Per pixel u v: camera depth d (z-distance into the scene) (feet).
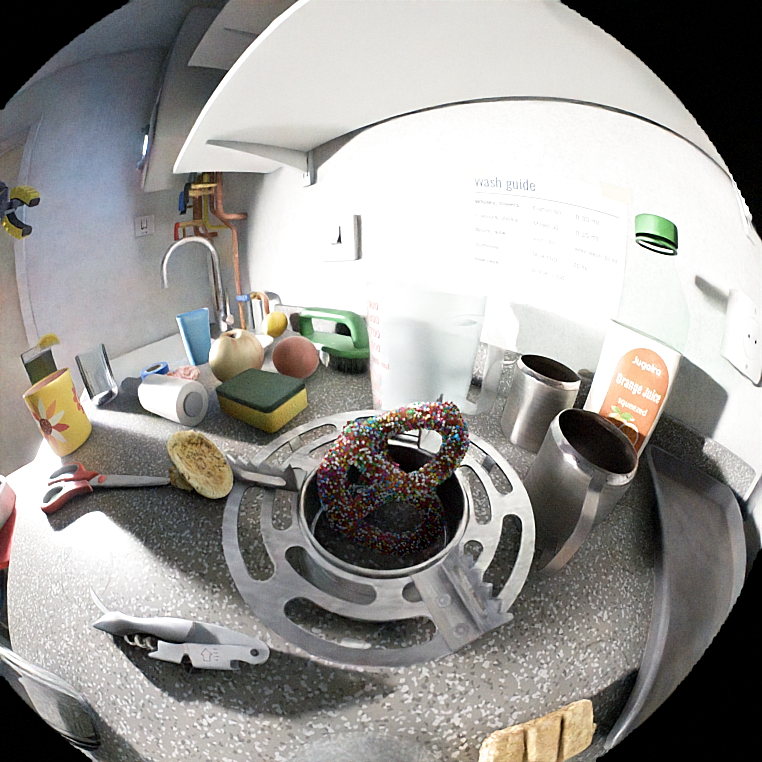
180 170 0.945
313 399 1.011
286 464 0.430
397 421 0.370
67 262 1.444
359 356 1.141
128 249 2.055
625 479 0.222
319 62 0.323
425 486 0.358
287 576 0.248
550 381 0.545
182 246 2.617
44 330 1.460
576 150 0.326
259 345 1.113
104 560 0.324
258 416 0.806
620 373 0.343
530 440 0.635
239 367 1.019
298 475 0.398
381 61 0.315
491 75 0.257
